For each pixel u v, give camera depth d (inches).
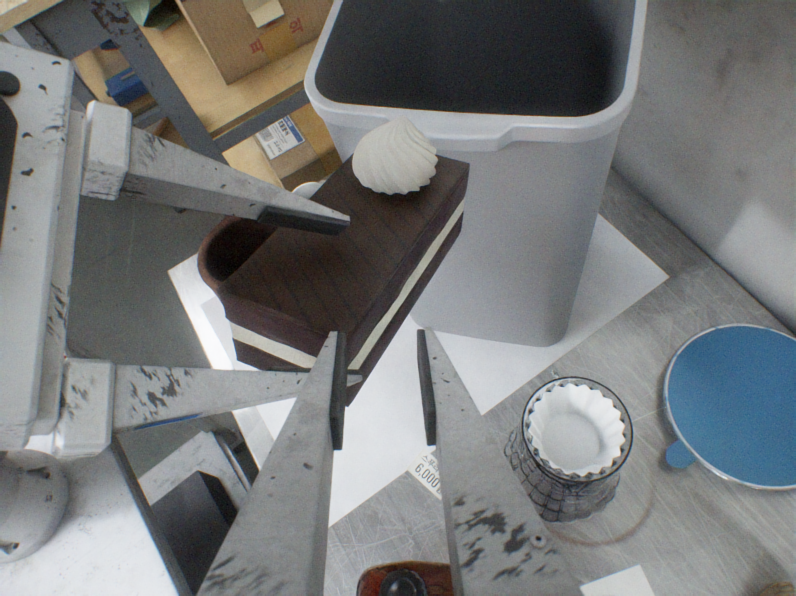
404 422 26.12
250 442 26.98
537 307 21.96
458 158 14.47
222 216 77.28
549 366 26.14
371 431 26.19
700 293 26.44
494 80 25.16
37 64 5.54
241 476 52.59
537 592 3.14
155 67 28.19
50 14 53.15
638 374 25.29
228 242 25.20
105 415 5.60
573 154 13.43
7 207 4.98
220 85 34.51
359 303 7.76
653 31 22.67
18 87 5.30
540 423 19.79
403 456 25.44
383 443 25.85
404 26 21.24
